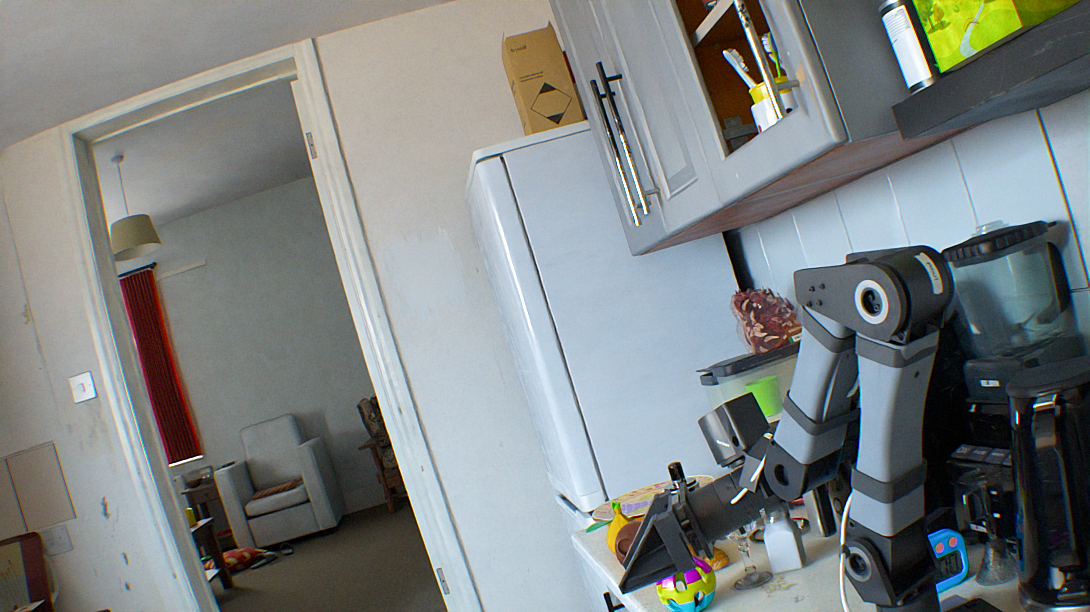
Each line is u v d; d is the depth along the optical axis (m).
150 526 2.465
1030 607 0.774
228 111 4.970
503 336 2.678
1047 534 0.690
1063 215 0.979
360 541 5.552
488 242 2.211
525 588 2.644
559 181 2.009
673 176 1.477
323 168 2.622
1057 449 0.682
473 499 2.637
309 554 5.561
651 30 1.348
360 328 2.826
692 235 1.739
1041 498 0.694
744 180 1.190
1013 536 0.925
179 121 4.811
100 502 2.459
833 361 0.779
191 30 2.252
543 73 2.036
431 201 2.667
